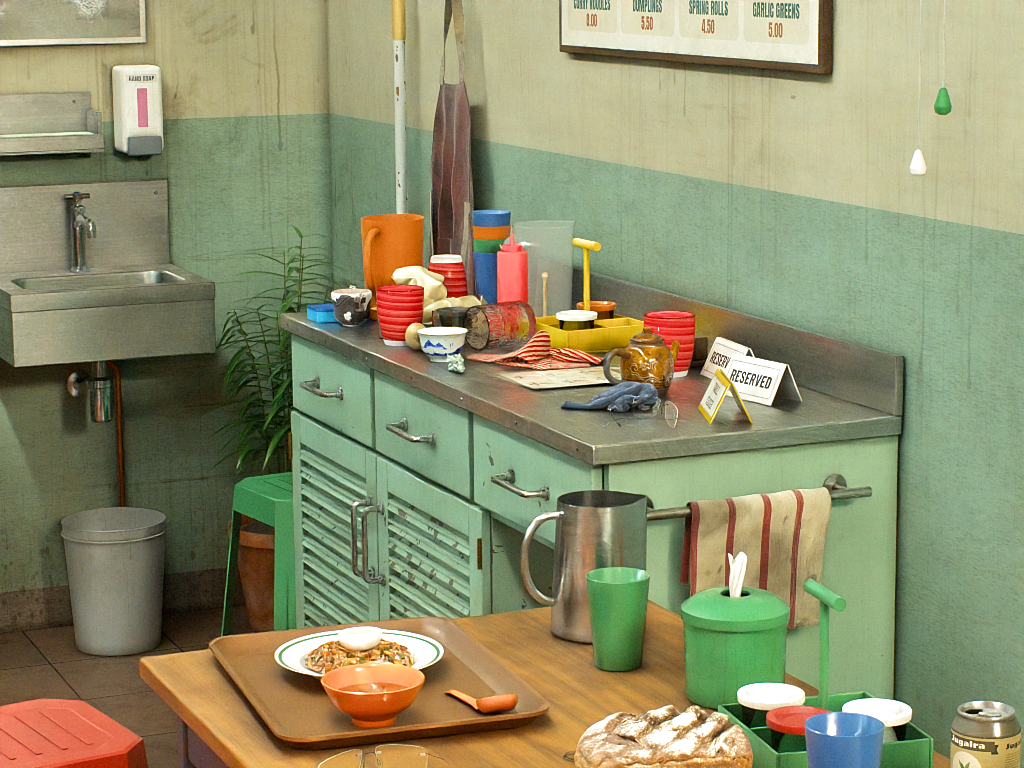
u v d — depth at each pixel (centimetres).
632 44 435.9
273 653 297.5
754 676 273.2
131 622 562.2
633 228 445.5
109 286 544.5
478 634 305.8
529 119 484.7
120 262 578.8
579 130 463.6
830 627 367.7
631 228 446.3
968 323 348.4
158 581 566.4
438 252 517.5
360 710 266.3
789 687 261.2
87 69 570.0
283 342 565.6
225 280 591.2
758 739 251.4
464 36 502.1
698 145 419.8
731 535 350.7
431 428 407.0
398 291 430.9
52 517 583.4
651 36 428.8
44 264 571.7
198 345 551.5
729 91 408.1
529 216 488.4
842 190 377.3
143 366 586.4
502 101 496.4
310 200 596.6
